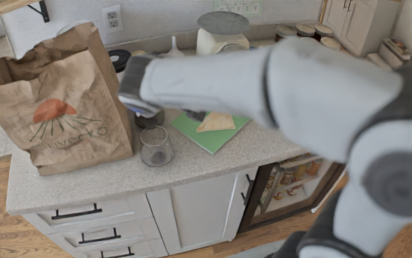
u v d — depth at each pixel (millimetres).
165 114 903
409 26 2112
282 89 178
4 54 2912
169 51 1132
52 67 549
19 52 924
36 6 817
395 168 127
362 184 150
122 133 718
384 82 144
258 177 976
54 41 628
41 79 533
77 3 874
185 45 1131
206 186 905
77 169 761
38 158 686
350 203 199
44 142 630
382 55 2456
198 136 832
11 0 578
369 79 148
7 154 1884
